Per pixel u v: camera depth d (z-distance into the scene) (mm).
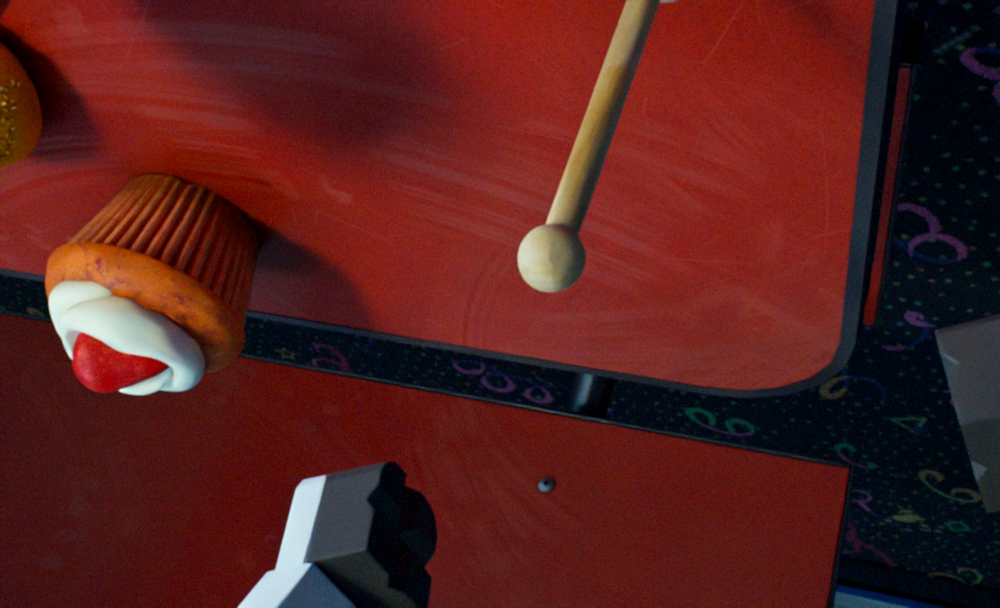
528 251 209
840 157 322
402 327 481
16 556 881
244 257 440
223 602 829
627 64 235
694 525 797
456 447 865
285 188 419
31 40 390
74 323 409
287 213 433
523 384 2143
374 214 416
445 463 859
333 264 455
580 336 444
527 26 315
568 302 427
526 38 319
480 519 829
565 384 2094
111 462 913
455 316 460
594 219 379
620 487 823
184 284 408
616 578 786
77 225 492
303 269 465
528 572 800
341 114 373
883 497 2092
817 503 790
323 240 442
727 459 820
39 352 989
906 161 1375
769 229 357
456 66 337
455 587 804
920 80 1266
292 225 439
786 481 803
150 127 412
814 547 774
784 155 328
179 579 845
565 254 207
